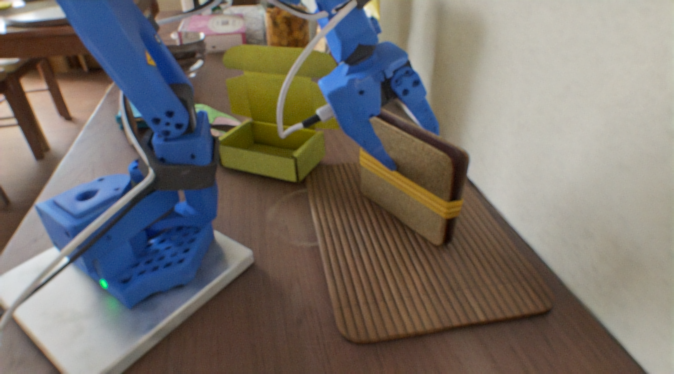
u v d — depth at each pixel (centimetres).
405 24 56.4
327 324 29.1
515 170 36.7
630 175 25.5
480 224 37.4
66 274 31.7
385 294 30.7
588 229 29.3
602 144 27.2
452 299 30.2
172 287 30.4
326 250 34.8
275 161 43.5
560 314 29.5
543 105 32.2
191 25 92.0
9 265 34.5
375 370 26.1
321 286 32.0
